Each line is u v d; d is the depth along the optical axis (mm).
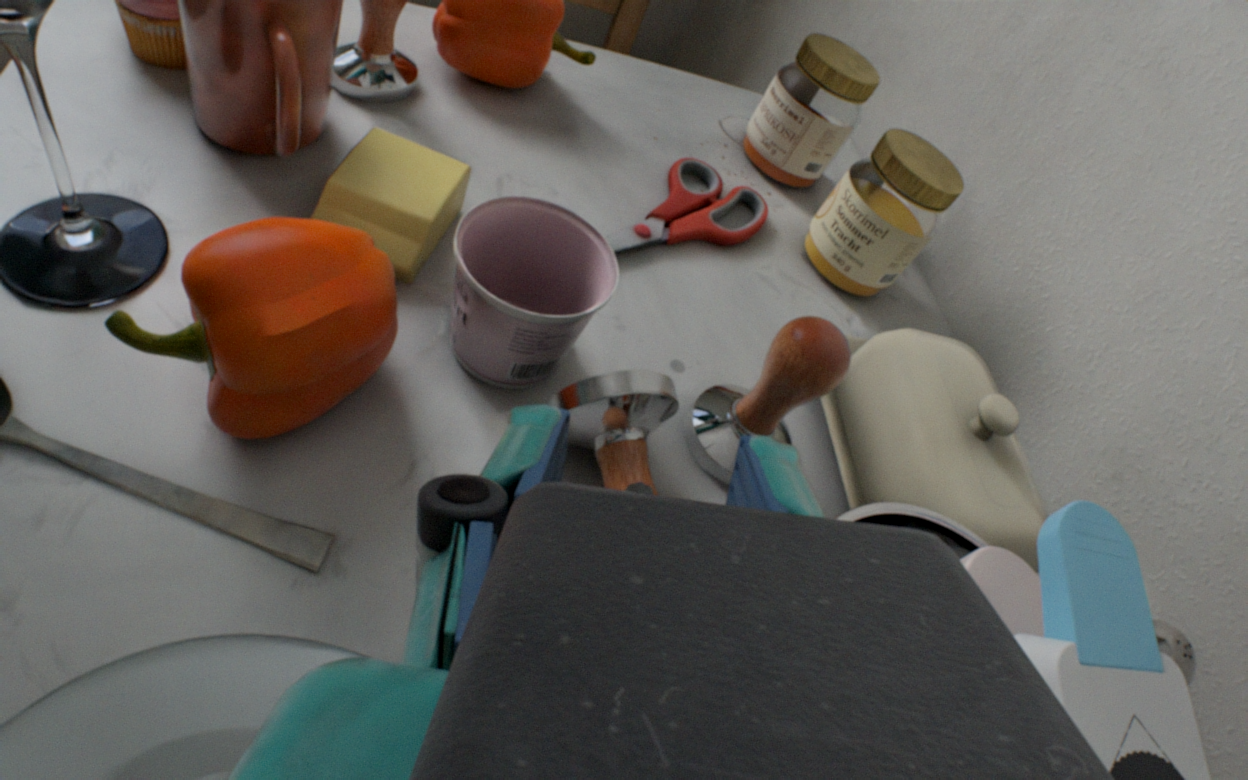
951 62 527
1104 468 395
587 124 485
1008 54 474
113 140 329
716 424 349
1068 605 173
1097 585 179
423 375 322
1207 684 327
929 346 377
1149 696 169
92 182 311
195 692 205
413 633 94
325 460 282
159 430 262
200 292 228
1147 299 375
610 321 385
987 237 491
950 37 528
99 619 218
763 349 418
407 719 52
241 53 305
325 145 382
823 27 692
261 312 233
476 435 315
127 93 350
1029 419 449
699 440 347
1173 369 359
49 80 335
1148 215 376
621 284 404
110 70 355
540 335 297
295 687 55
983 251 494
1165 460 360
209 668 209
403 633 256
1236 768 310
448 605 88
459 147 421
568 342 315
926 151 433
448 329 342
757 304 440
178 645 208
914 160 417
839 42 490
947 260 527
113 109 340
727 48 890
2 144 303
